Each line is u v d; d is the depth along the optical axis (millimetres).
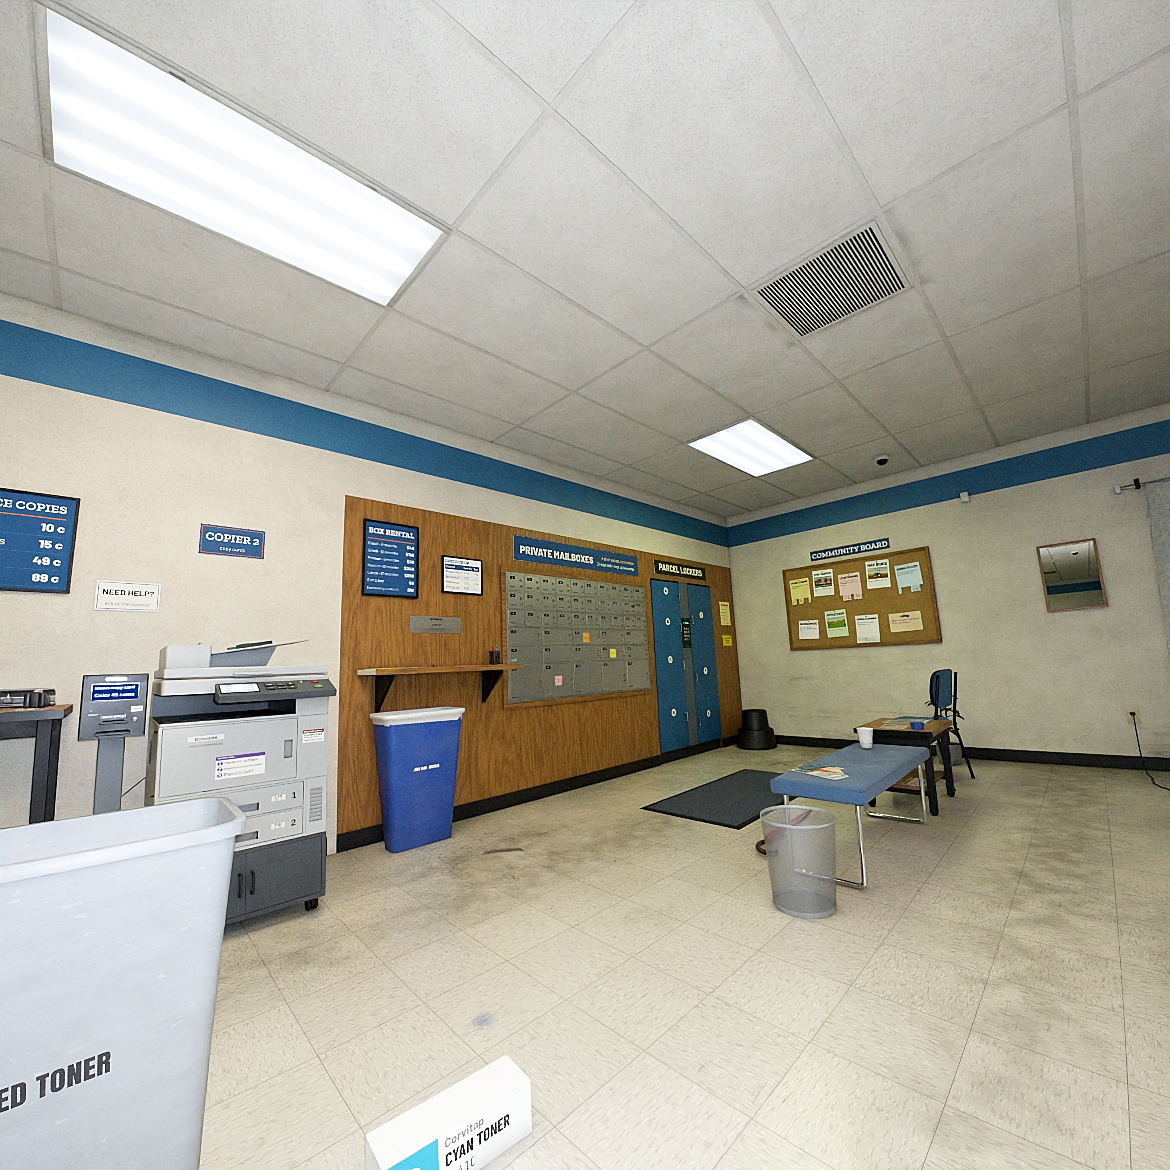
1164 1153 868
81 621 2179
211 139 1554
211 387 2657
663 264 2213
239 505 2682
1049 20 1311
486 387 3151
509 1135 1002
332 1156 983
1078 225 2021
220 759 1911
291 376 2917
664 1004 1433
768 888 2138
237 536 2652
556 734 3985
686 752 5154
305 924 1972
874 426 3912
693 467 4633
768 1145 977
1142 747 3591
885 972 1514
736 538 6221
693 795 3658
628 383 3178
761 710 5523
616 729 4462
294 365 2814
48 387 2194
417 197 1831
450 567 3523
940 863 2271
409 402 3282
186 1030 761
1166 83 1460
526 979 1581
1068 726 3908
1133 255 2184
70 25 1218
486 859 2616
